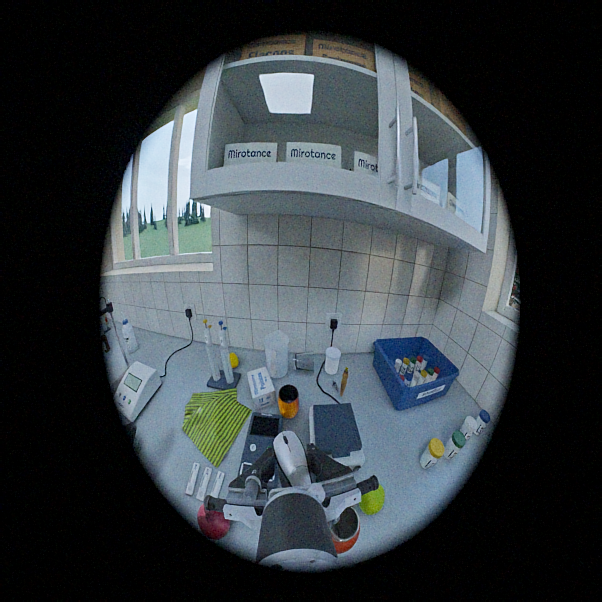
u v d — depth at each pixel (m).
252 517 0.070
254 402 0.446
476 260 0.467
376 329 0.764
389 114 0.233
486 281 0.413
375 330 0.765
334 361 0.628
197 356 0.626
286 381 0.598
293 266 0.648
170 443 0.269
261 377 0.522
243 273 0.641
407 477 0.268
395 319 0.755
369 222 0.536
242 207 0.426
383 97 0.219
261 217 0.580
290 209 0.475
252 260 0.628
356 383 0.607
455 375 0.437
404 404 0.454
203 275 0.628
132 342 0.487
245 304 0.683
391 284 0.696
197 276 0.626
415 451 0.327
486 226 0.312
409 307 0.741
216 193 0.272
